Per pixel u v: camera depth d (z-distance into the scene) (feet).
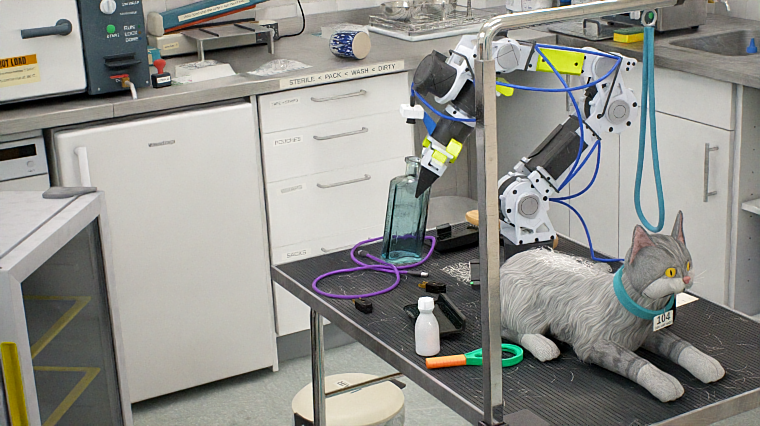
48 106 10.703
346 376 9.199
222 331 11.736
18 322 7.342
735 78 10.660
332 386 9.016
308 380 12.067
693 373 5.927
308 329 12.560
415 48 12.437
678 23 12.497
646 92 5.499
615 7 5.241
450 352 6.415
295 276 7.575
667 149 11.817
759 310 11.691
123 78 10.758
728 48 12.473
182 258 11.350
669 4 5.386
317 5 13.658
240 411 11.509
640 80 11.974
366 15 13.899
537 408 5.771
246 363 11.947
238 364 11.907
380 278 7.471
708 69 10.931
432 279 7.420
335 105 11.827
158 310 11.362
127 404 9.121
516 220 7.121
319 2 13.660
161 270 11.279
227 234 11.511
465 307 6.981
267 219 11.879
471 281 7.250
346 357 12.533
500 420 5.494
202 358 11.703
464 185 15.209
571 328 6.079
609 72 6.808
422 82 6.769
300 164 11.801
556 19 5.112
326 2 13.701
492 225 5.208
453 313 6.748
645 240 5.737
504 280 6.400
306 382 12.027
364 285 7.374
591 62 7.002
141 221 11.068
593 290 6.069
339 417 8.673
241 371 11.942
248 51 12.740
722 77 10.797
